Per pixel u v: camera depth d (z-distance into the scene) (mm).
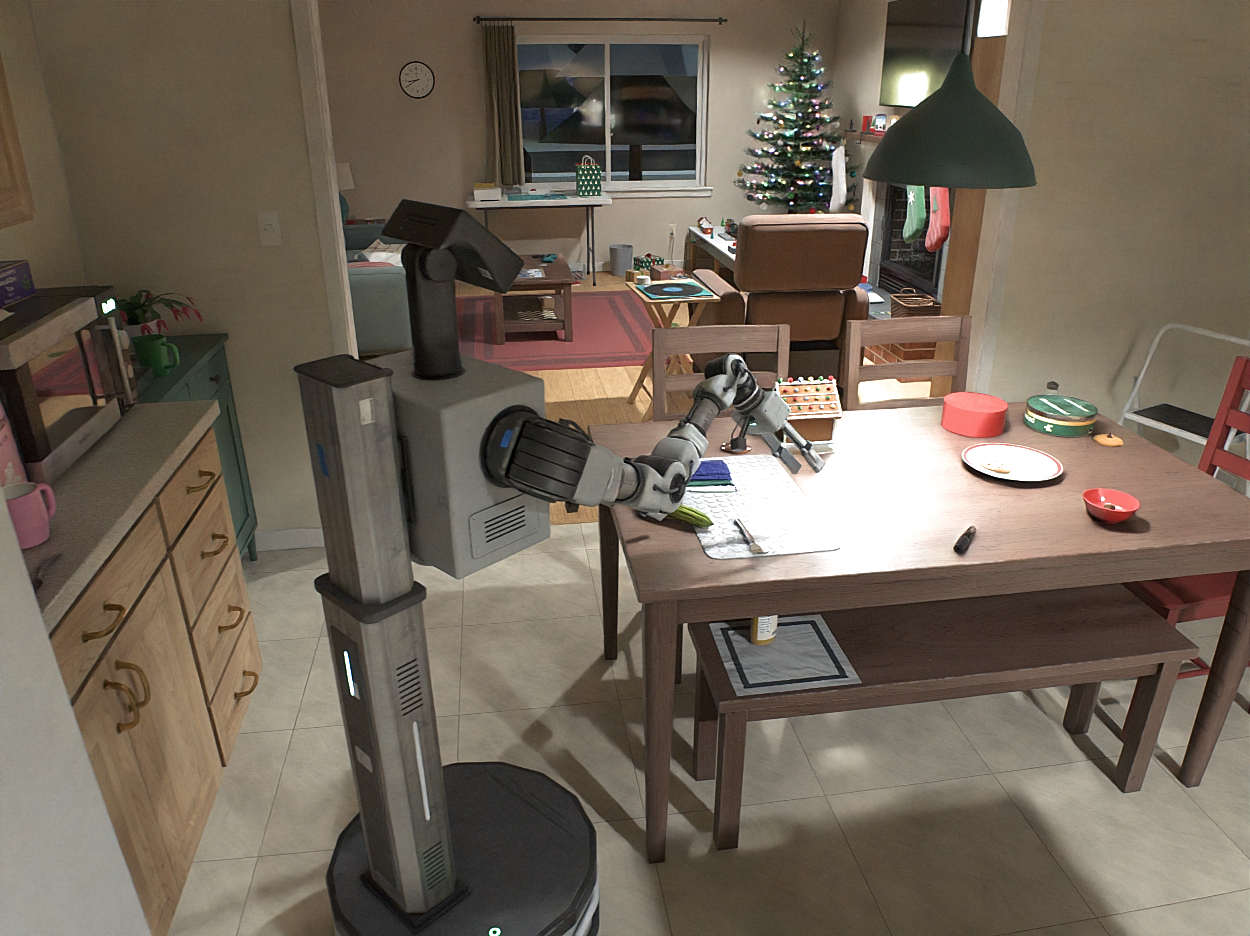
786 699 1867
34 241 2550
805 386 2335
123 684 1526
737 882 1963
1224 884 1920
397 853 1502
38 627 1020
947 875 1971
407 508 1338
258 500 3303
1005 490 2081
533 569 3249
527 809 1823
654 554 1806
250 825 2111
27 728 978
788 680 1908
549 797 1855
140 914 1225
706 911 1893
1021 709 2502
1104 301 3489
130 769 1592
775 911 1891
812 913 1885
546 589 3120
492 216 8015
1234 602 2008
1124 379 3648
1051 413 2386
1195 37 3113
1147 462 2233
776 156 7108
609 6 7454
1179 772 2224
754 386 1721
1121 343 3577
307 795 2206
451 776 1911
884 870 1988
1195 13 3077
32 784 978
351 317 3160
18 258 2456
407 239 1263
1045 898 1905
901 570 1747
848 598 1803
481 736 2415
